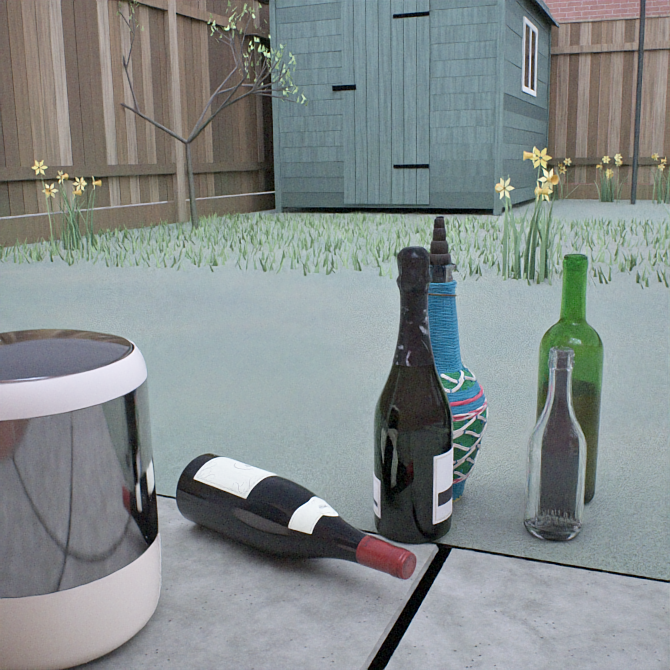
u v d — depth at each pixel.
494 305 2.227
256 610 0.723
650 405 1.305
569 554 0.817
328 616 0.711
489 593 0.744
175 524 0.900
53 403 0.574
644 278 2.594
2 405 0.561
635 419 1.237
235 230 4.648
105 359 0.620
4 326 2.054
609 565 0.793
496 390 1.408
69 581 0.604
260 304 2.306
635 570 0.781
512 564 0.797
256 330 1.949
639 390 1.391
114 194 4.919
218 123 6.001
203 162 5.845
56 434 0.579
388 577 0.777
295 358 1.664
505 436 1.173
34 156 4.263
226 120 6.104
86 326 2.035
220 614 0.717
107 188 4.855
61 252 3.827
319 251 3.421
